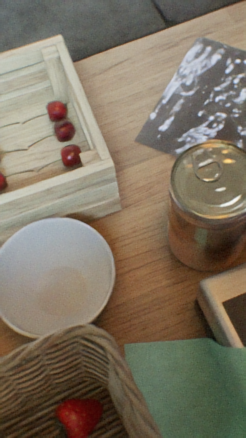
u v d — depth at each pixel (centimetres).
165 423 41.6
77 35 184.9
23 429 41.9
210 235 40.2
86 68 60.0
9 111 56.4
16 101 55.6
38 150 53.7
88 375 43.4
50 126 55.0
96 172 43.4
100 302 44.5
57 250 47.7
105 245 43.8
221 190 39.1
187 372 43.3
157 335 45.1
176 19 184.7
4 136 54.8
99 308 43.8
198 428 41.3
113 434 41.1
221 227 38.7
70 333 36.8
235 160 40.2
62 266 47.9
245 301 38.4
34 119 55.6
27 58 51.0
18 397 41.7
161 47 60.6
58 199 45.5
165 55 59.9
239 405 40.3
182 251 45.5
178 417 41.8
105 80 58.9
